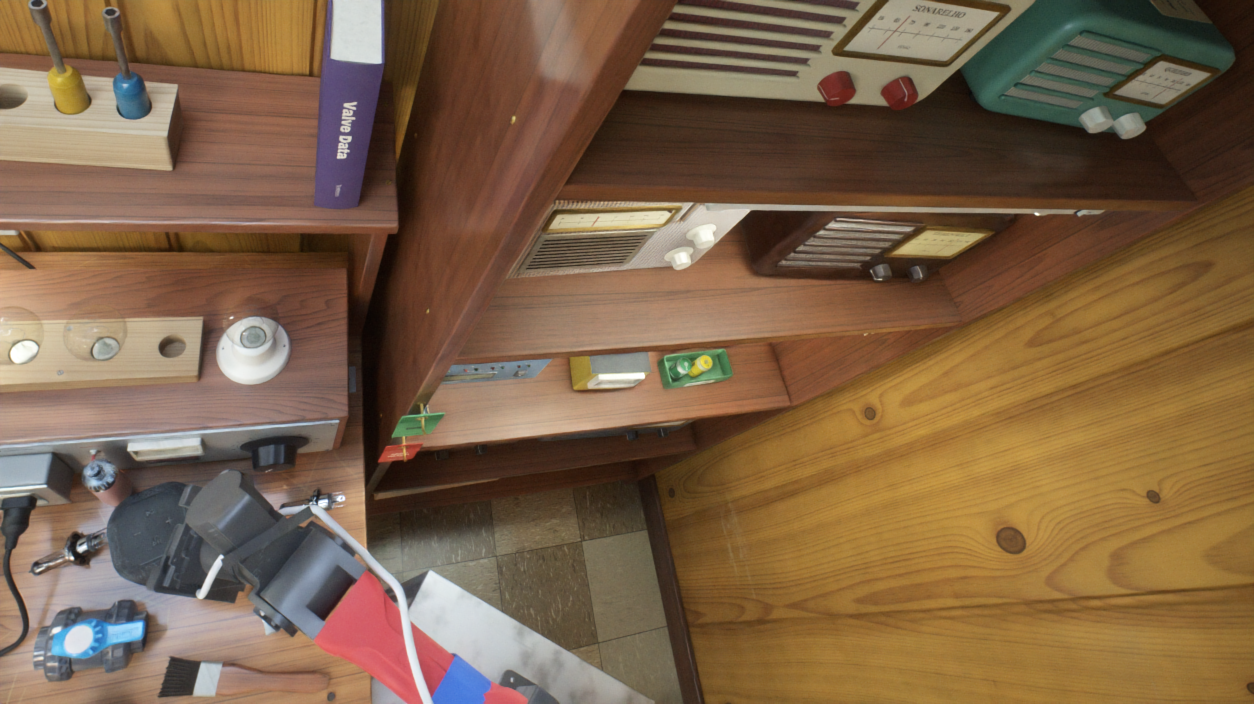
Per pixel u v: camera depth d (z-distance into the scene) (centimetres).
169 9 69.4
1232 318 70.5
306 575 58.1
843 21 45.7
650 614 171.1
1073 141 67.0
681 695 163.0
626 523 181.9
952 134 60.1
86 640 70.1
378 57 56.1
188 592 66.6
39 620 77.2
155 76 73.8
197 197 68.0
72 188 64.2
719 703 151.0
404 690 55.1
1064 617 84.7
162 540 75.4
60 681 74.9
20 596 73.0
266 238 111.8
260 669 81.7
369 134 63.2
